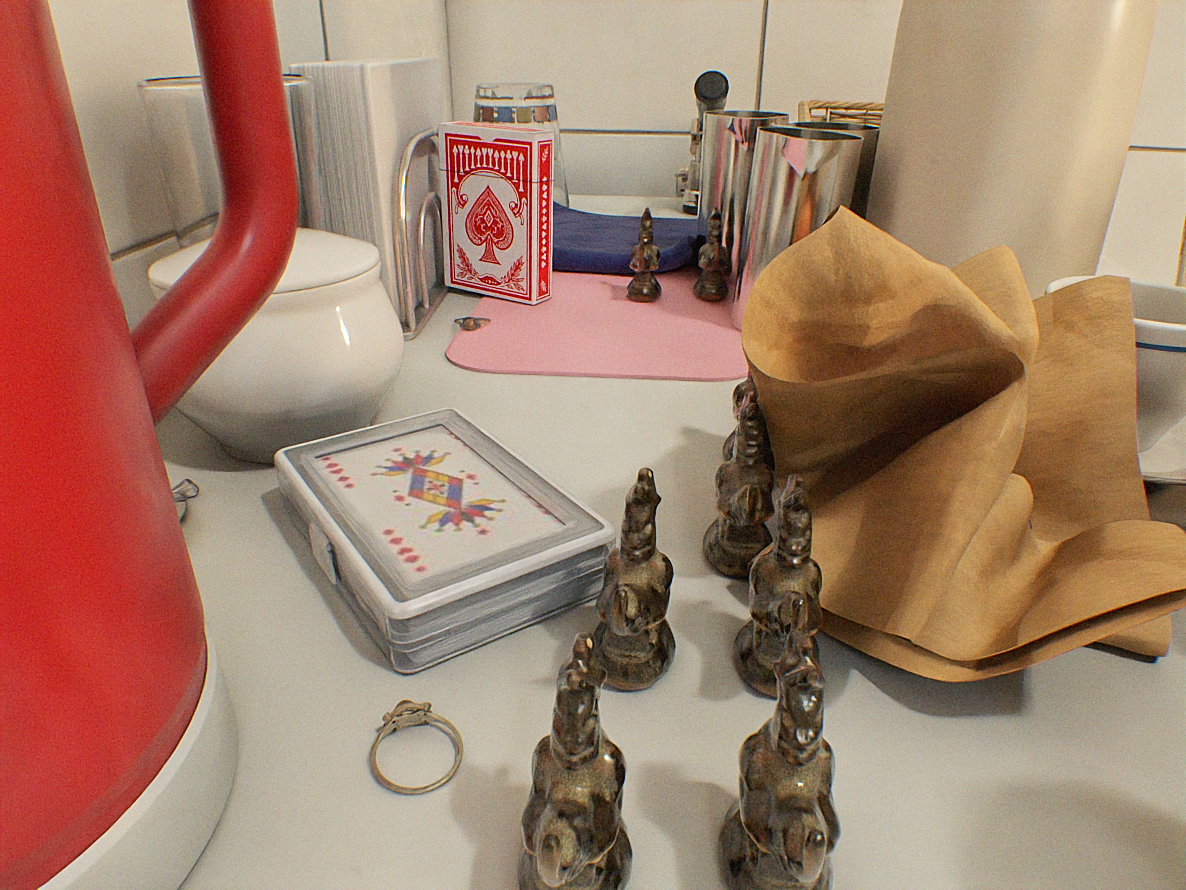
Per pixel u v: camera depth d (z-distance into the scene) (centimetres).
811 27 71.8
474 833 15.6
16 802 10.9
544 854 11.4
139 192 34.8
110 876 12.6
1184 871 14.7
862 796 16.3
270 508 26.3
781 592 18.0
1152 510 26.3
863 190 42.7
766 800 13.5
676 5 72.4
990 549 20.1
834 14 71.1
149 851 13.3
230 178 16.4
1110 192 35.6
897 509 19.6
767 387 20.0
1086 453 24.4
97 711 11.9
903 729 17.9
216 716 15.6
